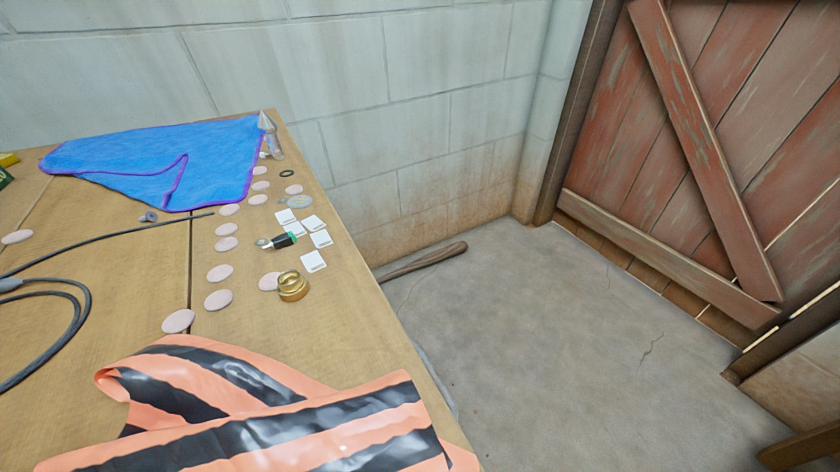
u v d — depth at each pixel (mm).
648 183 1107
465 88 1074
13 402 249
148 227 405
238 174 503
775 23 751
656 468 825
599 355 1052
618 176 1195
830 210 780
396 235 1318
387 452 189
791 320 872
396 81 939
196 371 232
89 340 287
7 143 635
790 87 764
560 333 1115
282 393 241
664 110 994
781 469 804
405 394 219
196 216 419
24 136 640
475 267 1364
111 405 244
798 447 755
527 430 889
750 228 899
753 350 944
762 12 762
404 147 1086
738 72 827
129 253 372
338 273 340
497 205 1555
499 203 1553
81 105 651
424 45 920
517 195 1537
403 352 269
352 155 1005
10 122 621
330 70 834
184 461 180
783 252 876
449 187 1311
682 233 1070
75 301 314
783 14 738
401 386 224
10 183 498
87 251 376
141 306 313
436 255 1363
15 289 335
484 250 1444
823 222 796
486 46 1023
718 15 826
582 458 840
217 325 294
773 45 765
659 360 1038
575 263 1371
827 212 785
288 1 713
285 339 281
